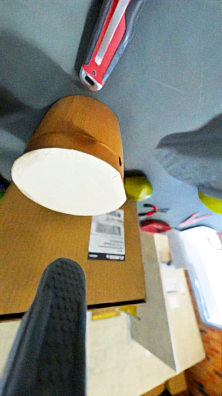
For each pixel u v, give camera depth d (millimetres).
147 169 294
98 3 112
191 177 56
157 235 3216
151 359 1872
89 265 232
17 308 165
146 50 135
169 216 548
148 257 1962
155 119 197
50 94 170
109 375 1555
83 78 143
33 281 184
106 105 181
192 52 136
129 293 245
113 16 104
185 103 177
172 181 333
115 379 1567
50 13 116
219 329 2292
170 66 145
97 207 198
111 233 286
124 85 161
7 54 139
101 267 241
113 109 185
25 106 183
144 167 289
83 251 239
